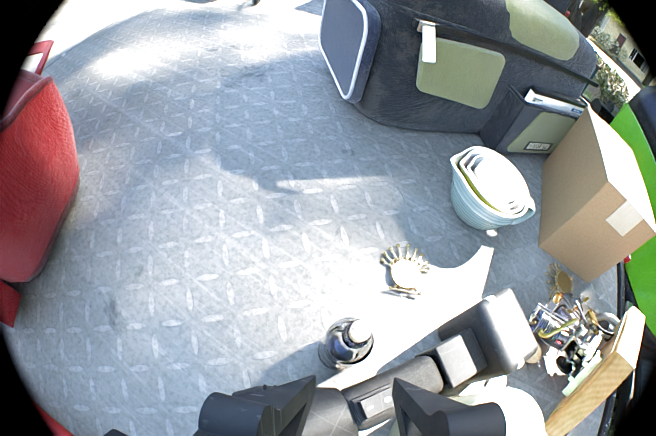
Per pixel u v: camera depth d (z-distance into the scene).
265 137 0.429
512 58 0.357
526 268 0.390
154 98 0.445
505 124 0.436
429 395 0.111
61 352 0.226
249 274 0.325
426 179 0.438
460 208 0.376
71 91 0.437
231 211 0.360
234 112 0.448
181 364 0.262
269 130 0.438
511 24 0.304
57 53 0.522
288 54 0.560
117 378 0.235
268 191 0.383
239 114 0.447
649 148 0.743
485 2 0.280
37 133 0.200
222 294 0.308
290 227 0.363
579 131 0.395
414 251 0.373
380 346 0.308
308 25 0.651
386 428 0.262
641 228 0.271
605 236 0.322
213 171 0.385
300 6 0.722
